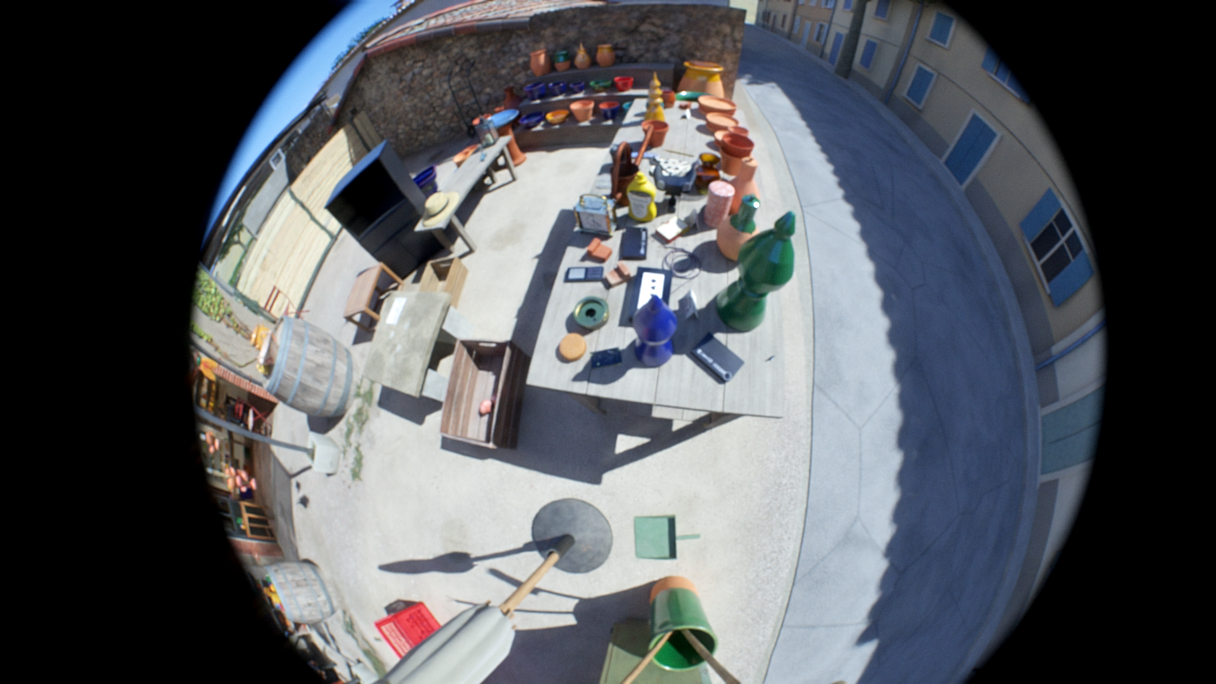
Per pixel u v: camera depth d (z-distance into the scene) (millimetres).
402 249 1645
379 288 1806
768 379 735
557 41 1709
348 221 1140
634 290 786
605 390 730
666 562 1221
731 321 762
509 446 1346
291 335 816
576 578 1180
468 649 248
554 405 1517
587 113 2127
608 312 774
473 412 1482
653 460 1416
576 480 1378
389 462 1351
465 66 1747
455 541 1209
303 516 979
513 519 1289
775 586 1132
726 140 872
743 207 683
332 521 1075
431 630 886
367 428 1422
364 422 1422
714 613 1093
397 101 1833
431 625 867
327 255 2228
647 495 1352
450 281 1636
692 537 1226
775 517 1286
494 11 1313
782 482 1352
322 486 1178
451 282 1649
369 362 1162
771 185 2169
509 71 2009
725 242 786
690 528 1286
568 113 2278
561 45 1771
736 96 3054
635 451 1432
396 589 984
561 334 785
